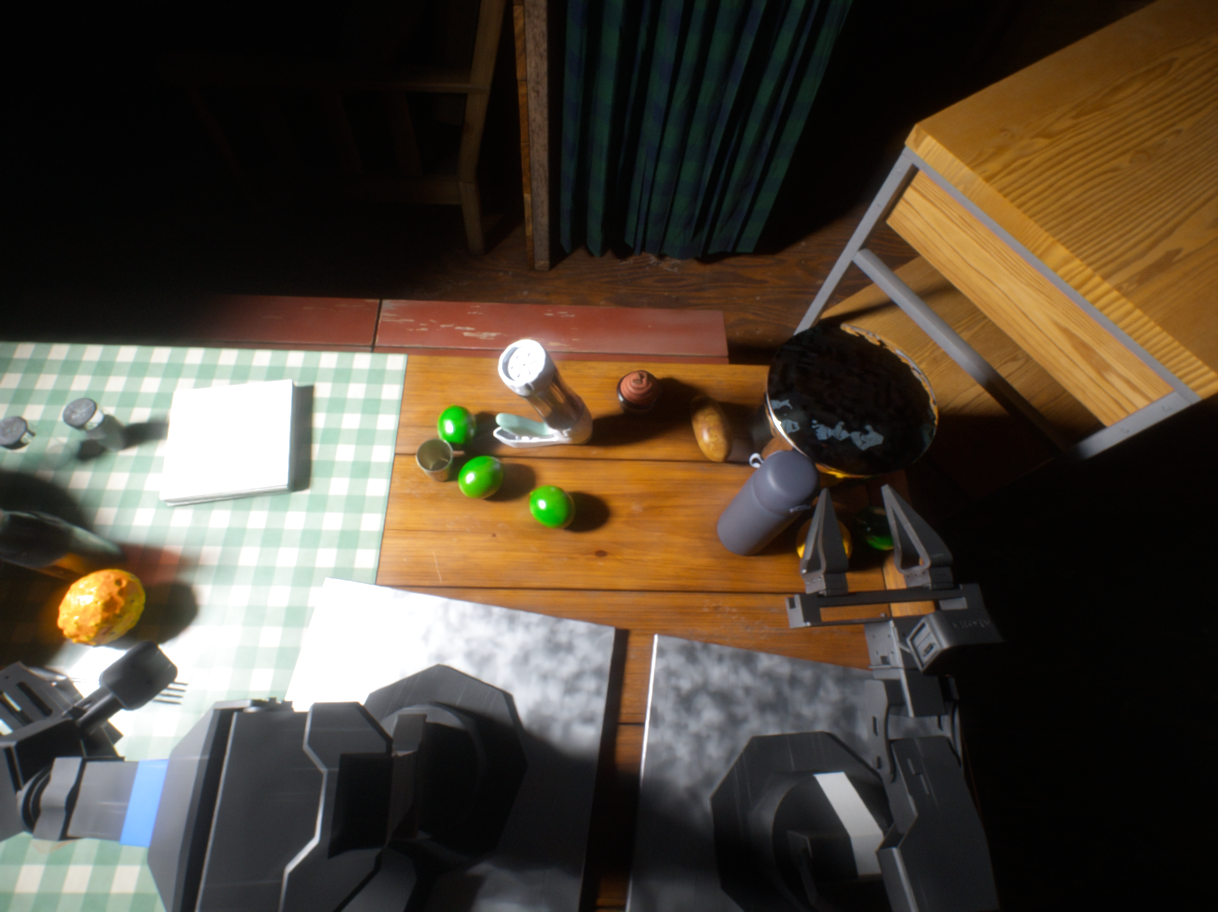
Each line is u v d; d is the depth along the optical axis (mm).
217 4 2486
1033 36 2347
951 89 2453
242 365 953
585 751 737
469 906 670
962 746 771
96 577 732
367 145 1703
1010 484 1082
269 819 318
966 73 2498
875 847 586
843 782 652
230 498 859
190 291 1908
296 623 799
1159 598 1628
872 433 735
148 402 921
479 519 868
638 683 786
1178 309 775
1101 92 945
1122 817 1411
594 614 820
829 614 832
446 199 1814
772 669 785
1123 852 1382
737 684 775
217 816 315
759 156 1626
